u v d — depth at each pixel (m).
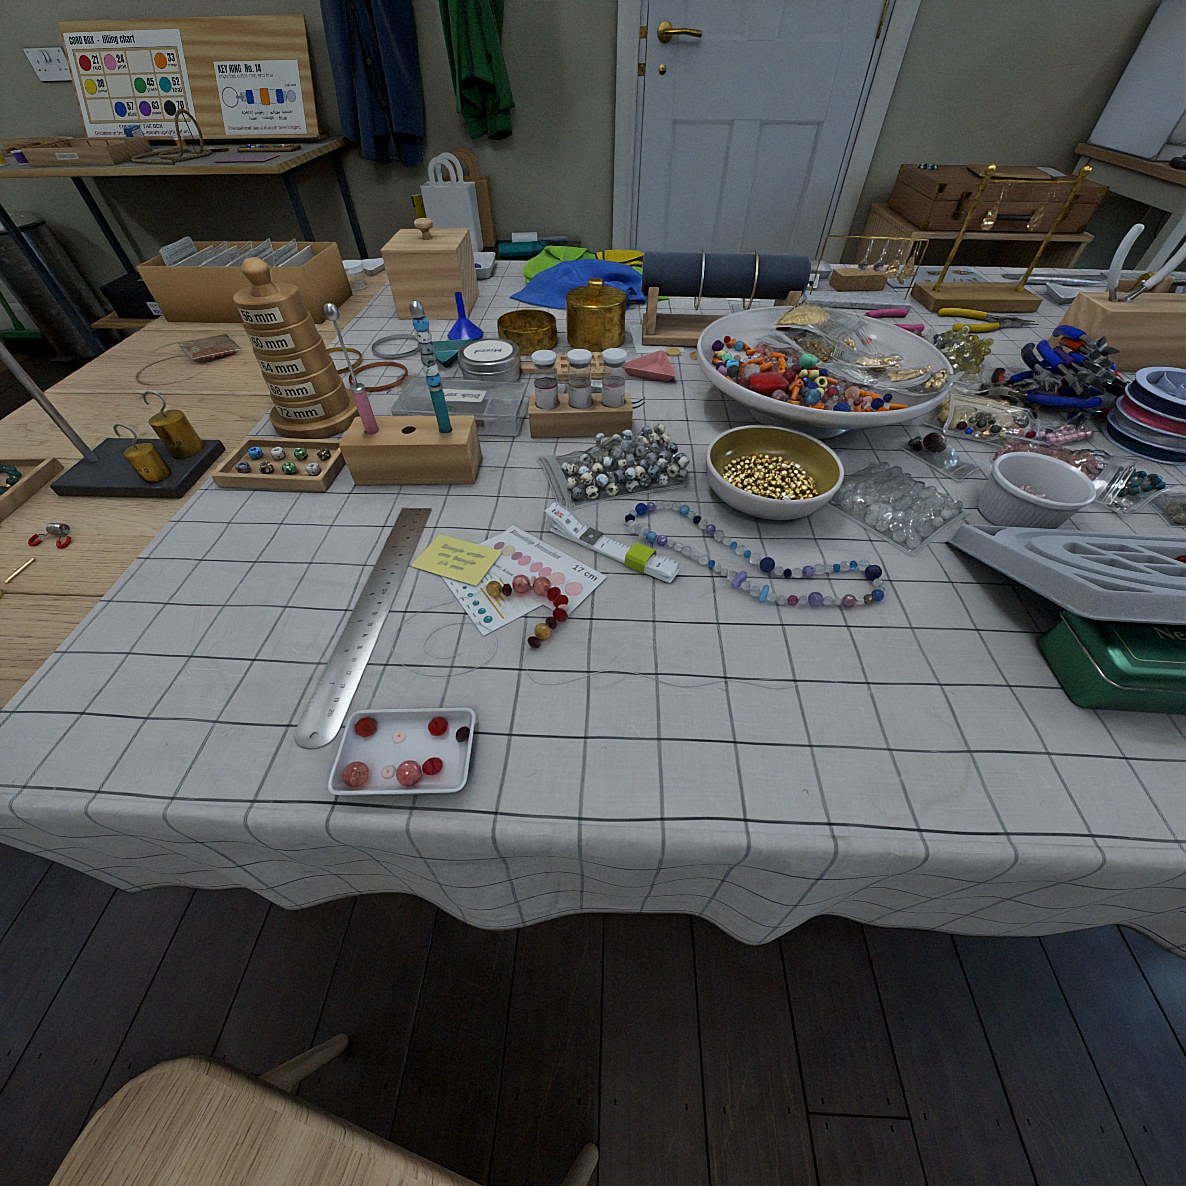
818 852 0.262
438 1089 0.736
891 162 1.906
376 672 0.333
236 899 0.898
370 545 0.413
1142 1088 0.728
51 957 0.840
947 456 0.493
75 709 0.316
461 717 0.304
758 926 0.352
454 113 1.863
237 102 1.749
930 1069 0.746
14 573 0.394
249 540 0.418
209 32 1.684
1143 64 1.604
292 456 0.489
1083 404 0.512
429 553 0.405
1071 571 0.309
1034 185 1.605
